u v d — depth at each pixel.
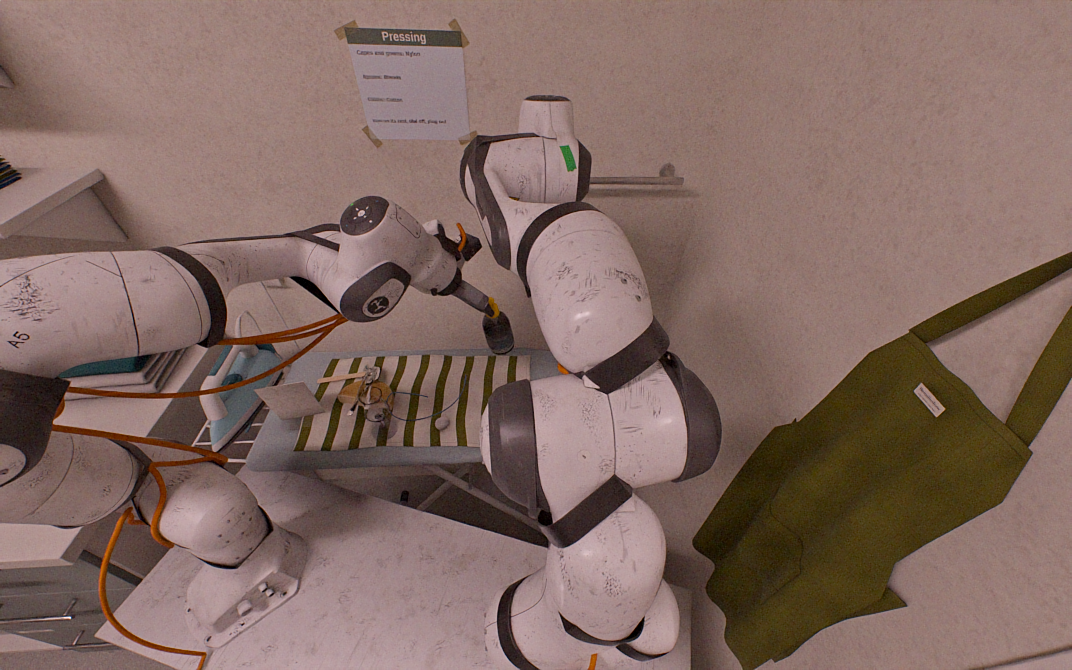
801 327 0.690
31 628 1.113
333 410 1.054
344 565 0.902
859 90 0.564
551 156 0.557
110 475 0.523
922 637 0.495
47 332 0.374
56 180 0.849
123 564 0.913
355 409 1.021
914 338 0.455
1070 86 0.352
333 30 0.766
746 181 0.840
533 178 0.560
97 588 0.947
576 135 0.922
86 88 0.801
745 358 0.860
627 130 0.922
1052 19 0.363
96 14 0.728
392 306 0.634
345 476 1.853
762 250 0.792
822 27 0.628
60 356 0.392
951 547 0.459
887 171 0.525
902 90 0.503
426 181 0.970
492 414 0.352
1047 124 0.368
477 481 1.879
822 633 0.659
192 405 1.119
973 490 0.401
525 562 0.919
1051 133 0.366
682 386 0.358
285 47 0.778
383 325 1.263
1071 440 0.357
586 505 0.344
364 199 0.577
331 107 0.852
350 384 1.079
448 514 1.768
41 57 0.764
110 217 0.968
